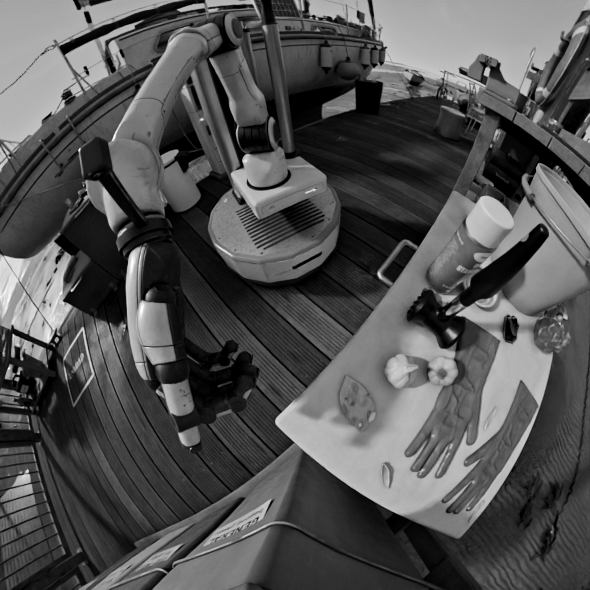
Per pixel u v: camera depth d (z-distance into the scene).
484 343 0.266
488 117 0.267
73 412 0.659
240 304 0.943
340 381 0.281
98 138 0.060
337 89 2.421
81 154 0.057
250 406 0.727
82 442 0.561
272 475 0.513
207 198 1.384
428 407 0.242
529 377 0.213
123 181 0.133
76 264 0.865
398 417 0.244
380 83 1.745
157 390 0.151
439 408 0.232
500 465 0.145
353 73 1.722
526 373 0.219
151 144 0.155
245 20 0.852
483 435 0.194
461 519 0.113
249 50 0.355
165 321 0.146
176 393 0.137
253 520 0.201
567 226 0.109
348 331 0.840
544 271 0.182
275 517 0.179
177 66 0.130
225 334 0.880
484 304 0.288
